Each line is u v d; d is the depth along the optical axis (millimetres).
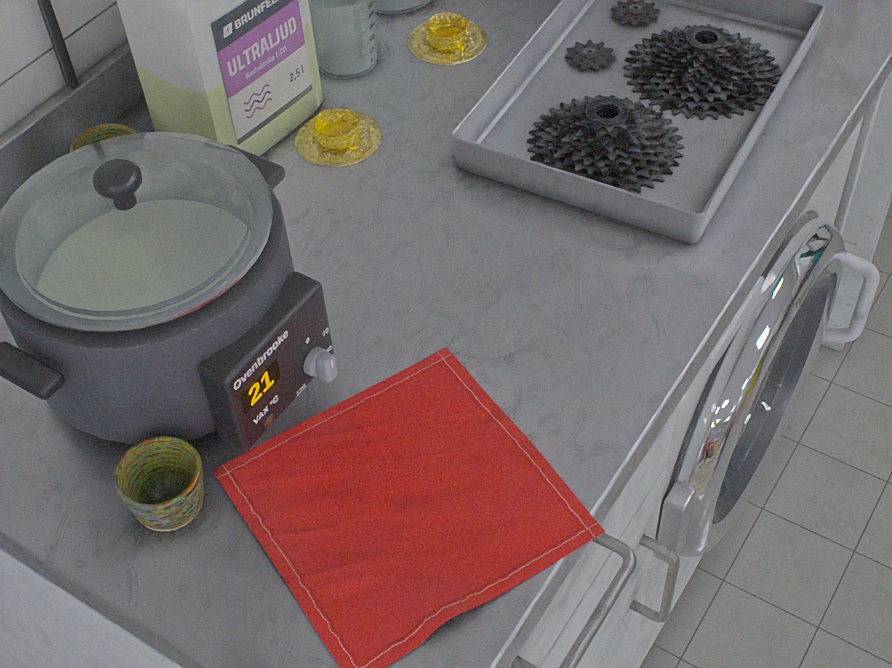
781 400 1614
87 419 839
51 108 1066
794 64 1110
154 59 1013
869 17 1208
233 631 780
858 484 1892
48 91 1074
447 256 1004
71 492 859
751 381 1262
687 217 975
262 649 771
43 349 790
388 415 892
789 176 1053
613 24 1212
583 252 1000
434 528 824
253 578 806
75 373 796
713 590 1778
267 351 814
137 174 792
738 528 1847
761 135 1092
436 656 762
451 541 817
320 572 805
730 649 1714
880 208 1823
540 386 906
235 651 771
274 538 824
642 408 888
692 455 1286
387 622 778
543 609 808
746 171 1060
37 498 857
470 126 1076
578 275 983
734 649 1714
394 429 883
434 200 1051
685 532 1349
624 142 1051
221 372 791
